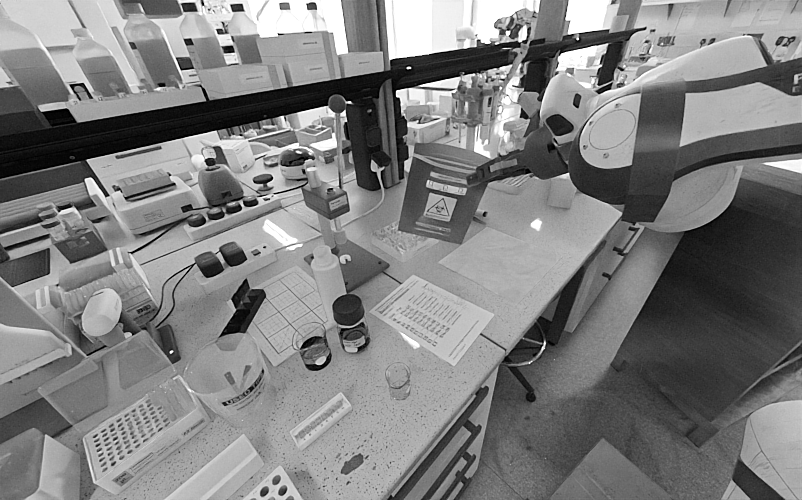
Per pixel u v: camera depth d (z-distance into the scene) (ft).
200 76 2.211
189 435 1.486
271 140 10.370
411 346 1.858
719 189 0.907
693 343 3.627
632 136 0.792
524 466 3.845
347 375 1.726
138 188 3.102
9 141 1.440
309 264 2.550
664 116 0.753
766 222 2.782
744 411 3.751
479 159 1.821
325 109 16.590
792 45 9.294
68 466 1.356
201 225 3.035
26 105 1.509
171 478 1.366
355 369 1.754
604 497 1.657
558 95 1.185
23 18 6.272
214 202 3.561
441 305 2.115
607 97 1.167
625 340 4.500
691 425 4.111
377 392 1.634
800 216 2.579
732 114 0.677
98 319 1.427
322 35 2.275
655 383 4.220
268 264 2.619
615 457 1.803
